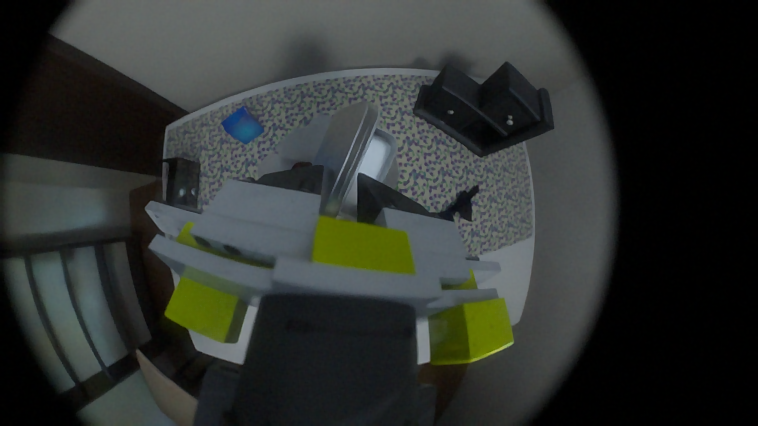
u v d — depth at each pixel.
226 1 0.191
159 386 0.520
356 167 0.113
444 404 0.841
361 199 0.111
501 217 0.307
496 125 0.215
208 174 0.445
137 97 0.332
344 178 0.114
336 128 0.138
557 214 0.340
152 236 1.400
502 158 0.305
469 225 0.329
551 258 0.359
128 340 0.894
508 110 0.166
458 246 0.058
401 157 0.363
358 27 0.300
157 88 0.376
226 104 0.442
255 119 0.365
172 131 0.480
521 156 0.286
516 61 0.213
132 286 1.346
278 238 0.054
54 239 0.519
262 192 0.069
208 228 0.053
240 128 0.351
